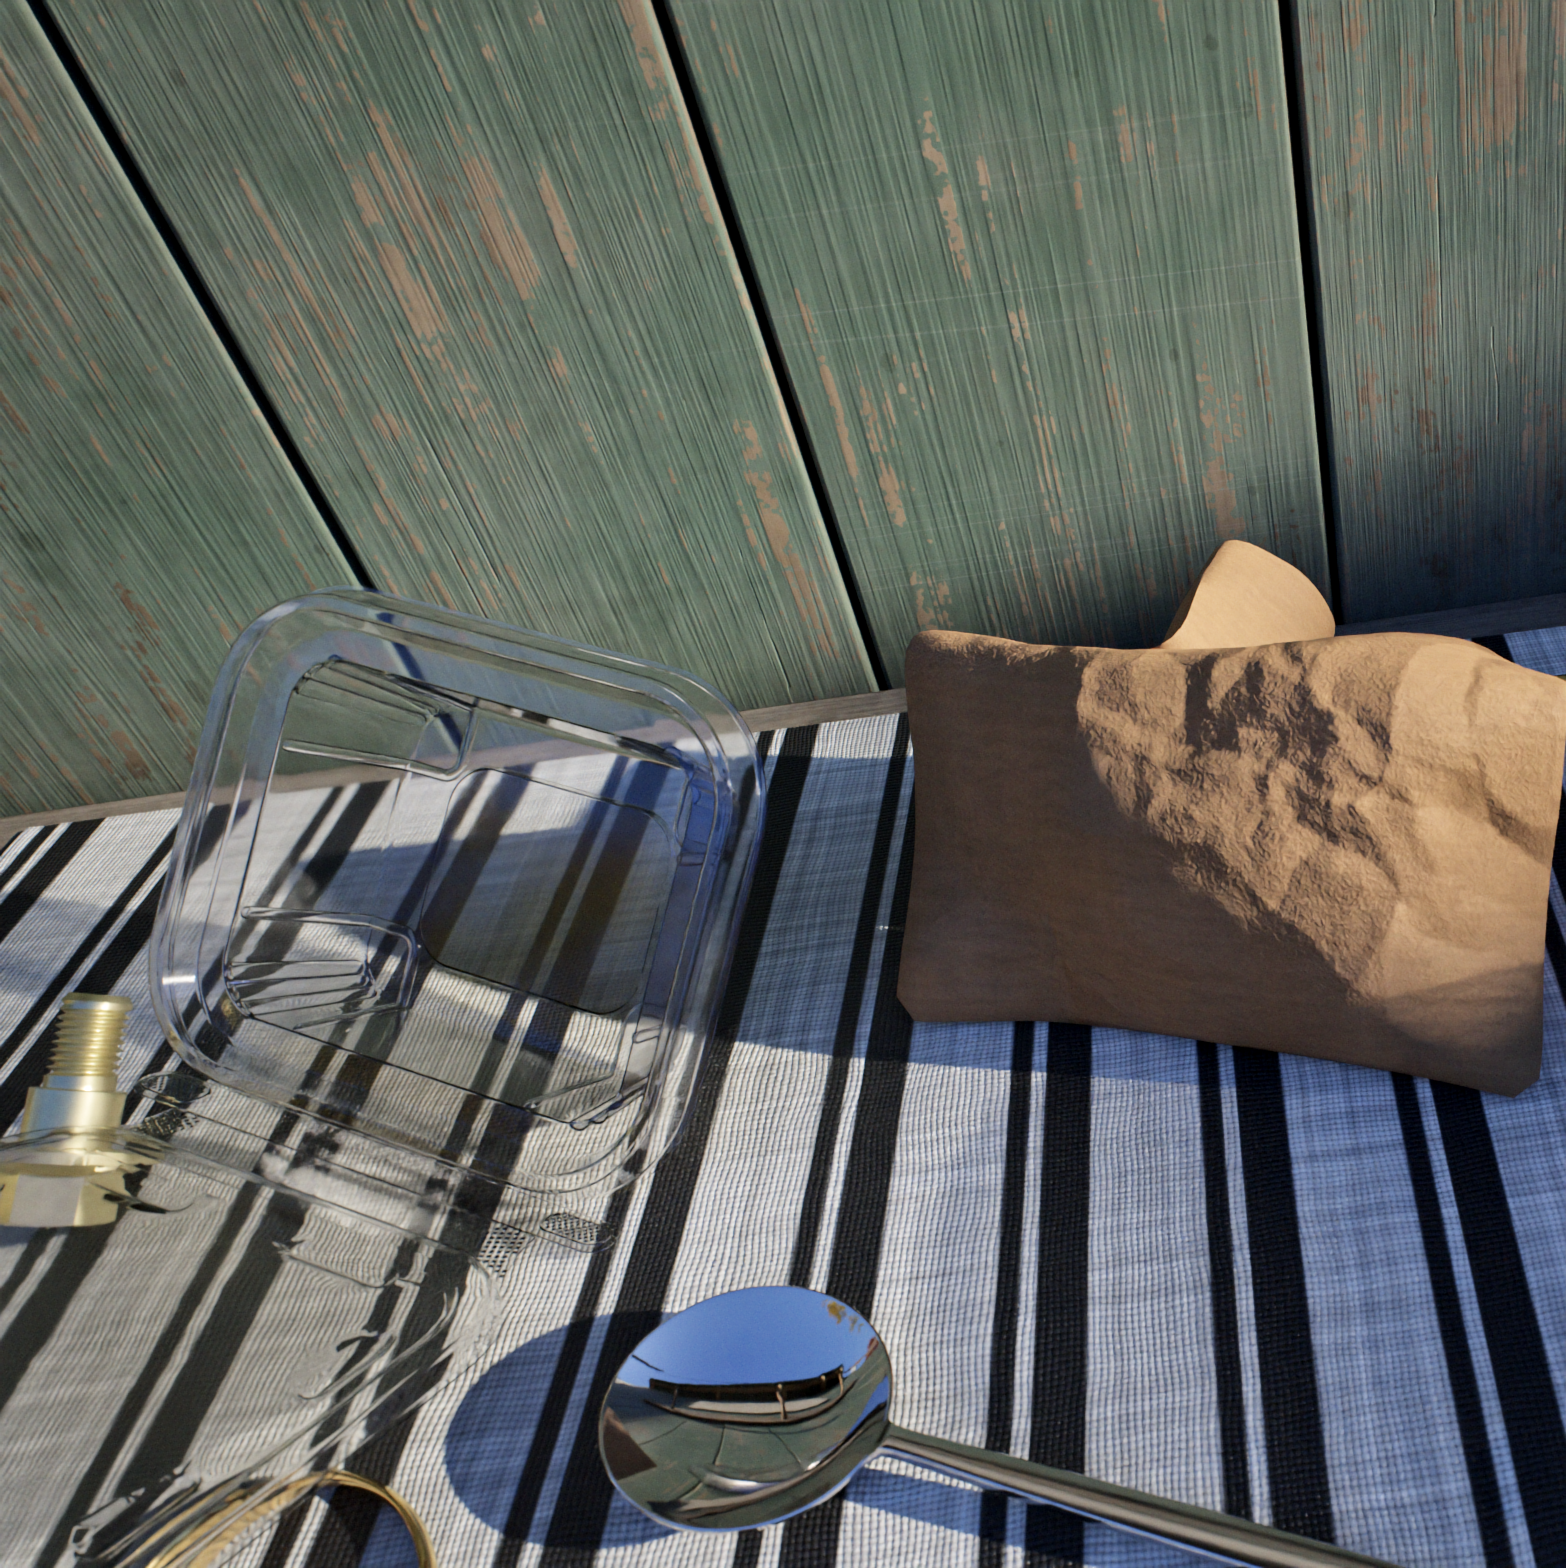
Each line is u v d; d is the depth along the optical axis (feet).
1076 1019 1.093
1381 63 1.207
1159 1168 0.996
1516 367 1.389
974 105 1.183
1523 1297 0.900
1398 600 1.530
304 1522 0.848
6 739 1.401
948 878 1.096
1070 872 1.012
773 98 1.159
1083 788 0.993
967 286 1.270
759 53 1.139
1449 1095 1.026
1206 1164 0.996
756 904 1.241
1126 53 1.176
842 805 1.339
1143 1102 1.042
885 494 1.377
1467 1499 0.807
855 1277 0.948
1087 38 1.165
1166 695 0.981
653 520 1.358
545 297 1.225
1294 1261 0.932
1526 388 1.404
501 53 1.113
